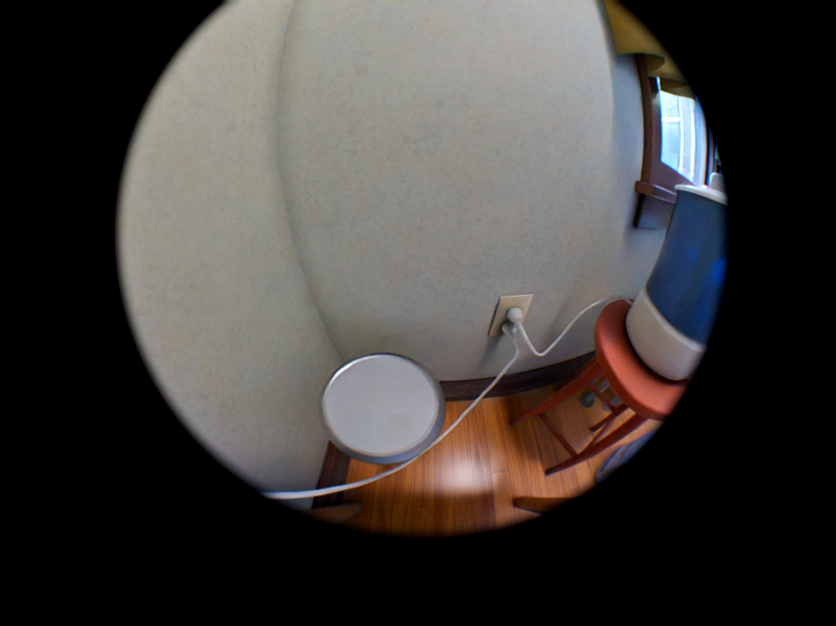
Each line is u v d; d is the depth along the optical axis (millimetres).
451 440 331
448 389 436
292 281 275
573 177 229
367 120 215
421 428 177
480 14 142
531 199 247
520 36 152
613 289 314
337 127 217
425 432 171
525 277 298
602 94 167
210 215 122
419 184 246
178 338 61
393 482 205
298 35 150
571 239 268
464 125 215
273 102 187
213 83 79
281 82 183
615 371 129
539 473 169
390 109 209
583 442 201
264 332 190
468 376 431
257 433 99
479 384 430
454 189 247
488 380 433
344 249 286
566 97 183
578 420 281
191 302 89
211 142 107
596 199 239
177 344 58
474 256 284
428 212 260
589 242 269
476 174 238
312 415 233
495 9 135
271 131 201
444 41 167
